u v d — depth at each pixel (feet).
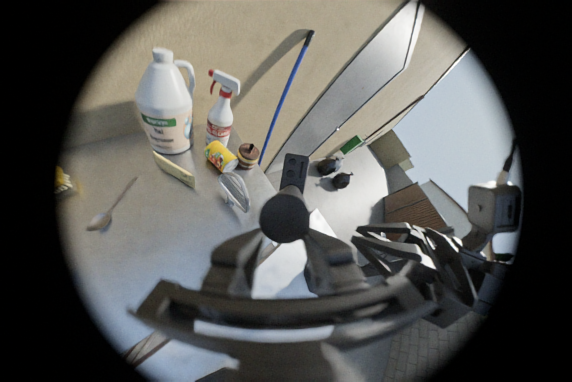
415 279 0.252
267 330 0.165
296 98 2.153
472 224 0.215
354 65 1.825
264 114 2.114
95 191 0.482
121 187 0.639
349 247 0.225
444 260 0.248
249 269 0.291
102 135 0.595
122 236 0.544
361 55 1.601
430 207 8.429
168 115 0.686
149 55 0.460
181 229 0.850
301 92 2.054
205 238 0.938
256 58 1.068
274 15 0.671
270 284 1.157
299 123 3.144
